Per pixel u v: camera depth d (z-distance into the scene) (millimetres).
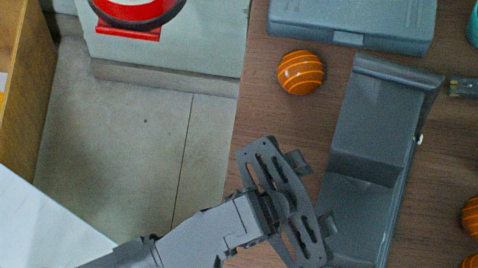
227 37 2166
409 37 1624
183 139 2431
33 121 2322
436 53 1688
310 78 1618
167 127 2438
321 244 1300
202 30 2151
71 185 2402
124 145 2426
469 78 1652
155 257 1223
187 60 2310
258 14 1702
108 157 2419
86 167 2413
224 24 2109
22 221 1761
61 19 2401
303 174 1404
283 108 1663
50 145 2425
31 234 1756
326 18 1629
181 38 2204
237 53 2235
